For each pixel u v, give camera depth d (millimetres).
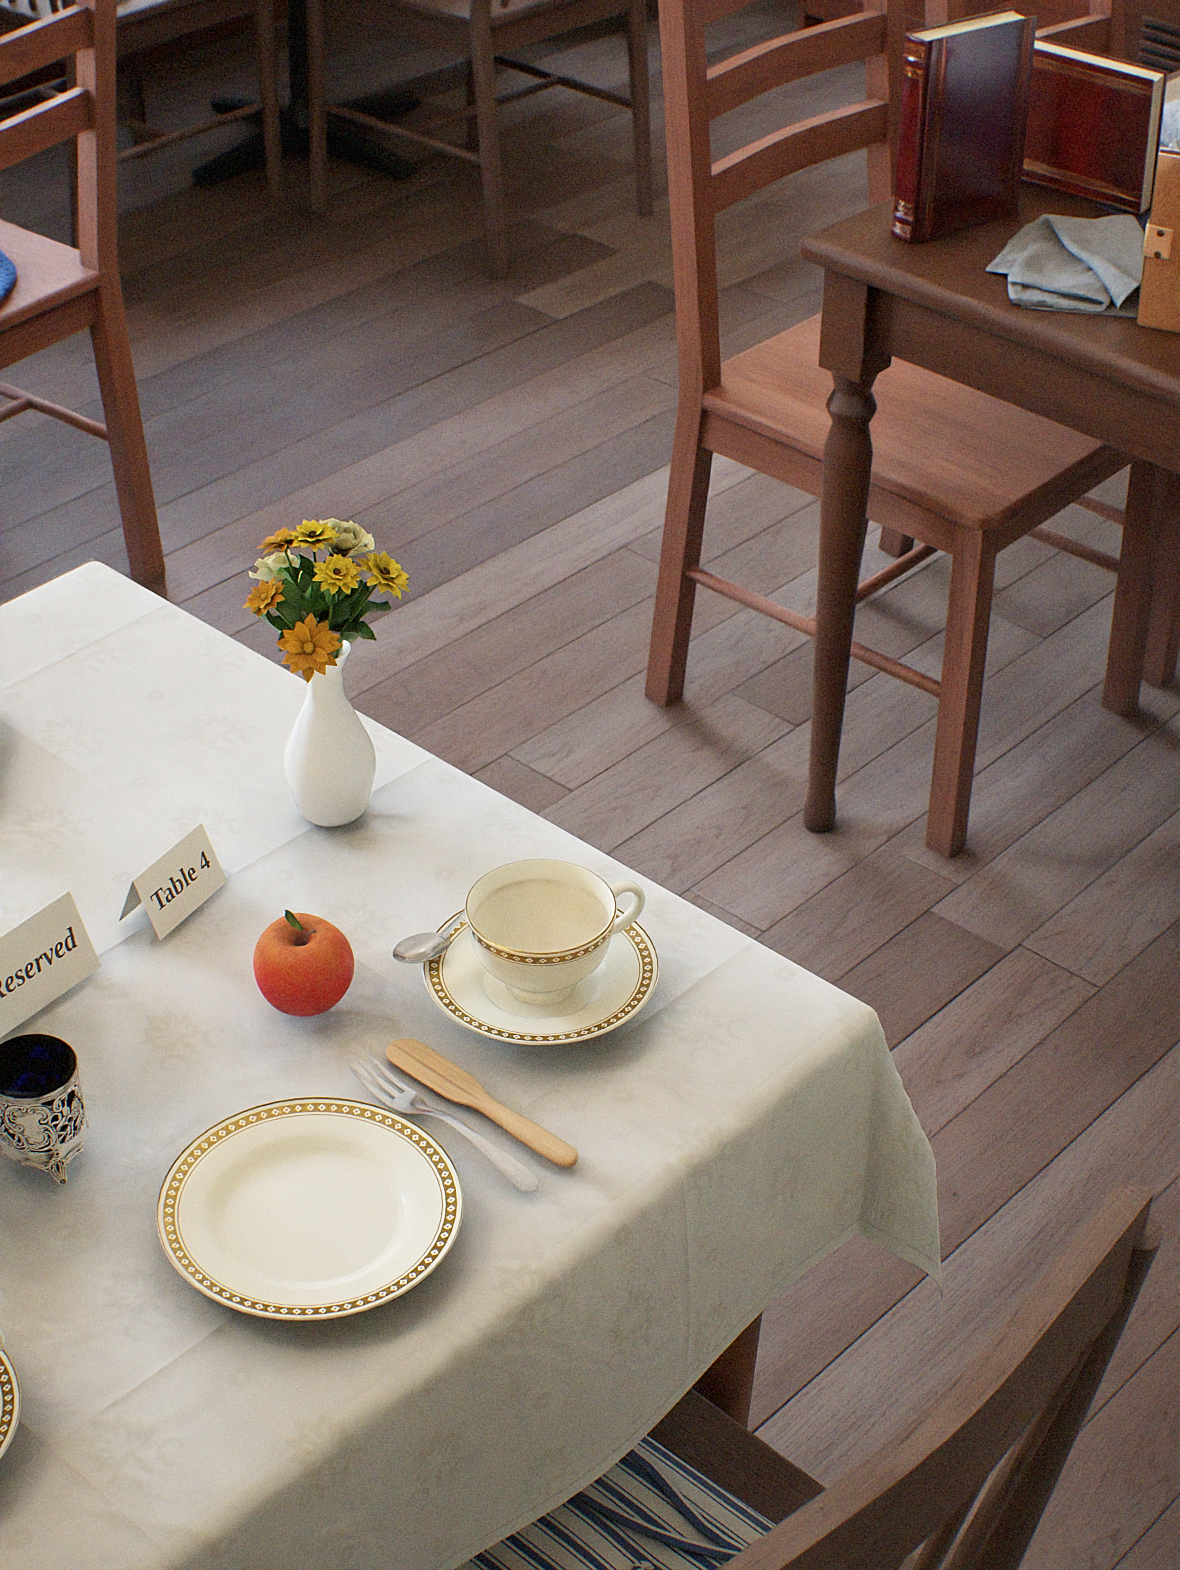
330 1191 1370
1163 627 3099
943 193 2432
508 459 3598
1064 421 2374
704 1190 1432
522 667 3161
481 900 1502
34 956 1491
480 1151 1416
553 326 3956
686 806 2930
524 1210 1379
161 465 3576
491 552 3387
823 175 4492
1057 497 2730
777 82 2754
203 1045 1484
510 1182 1397
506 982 1472
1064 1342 1187
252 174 4465
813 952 2720
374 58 4972
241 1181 1374
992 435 2736
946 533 2658
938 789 2819
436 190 4405
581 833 2885
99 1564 1176
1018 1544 1415
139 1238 1355
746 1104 1451
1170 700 3125
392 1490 1308
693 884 2812
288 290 4059
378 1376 1280
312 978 1459
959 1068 2572
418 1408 1293
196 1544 1193
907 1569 1529
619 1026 1504
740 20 5196
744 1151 1452
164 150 4564
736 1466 1596
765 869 2836
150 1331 1300
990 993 2669
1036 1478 1367
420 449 3619
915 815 2922
